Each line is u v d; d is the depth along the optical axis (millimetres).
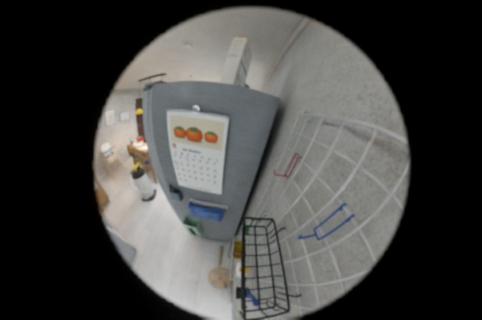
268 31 248
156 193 1349
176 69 831
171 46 278
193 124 324
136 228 650
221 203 616
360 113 74
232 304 355
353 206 77
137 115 1600
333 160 126
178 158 400
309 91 199
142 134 2088
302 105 235
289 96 333
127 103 1010
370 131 62
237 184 522
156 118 293
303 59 211
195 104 295
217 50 521
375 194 51
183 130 332
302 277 94
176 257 694
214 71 1073
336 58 81
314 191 156
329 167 133
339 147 116
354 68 54
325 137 148
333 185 118
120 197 771
